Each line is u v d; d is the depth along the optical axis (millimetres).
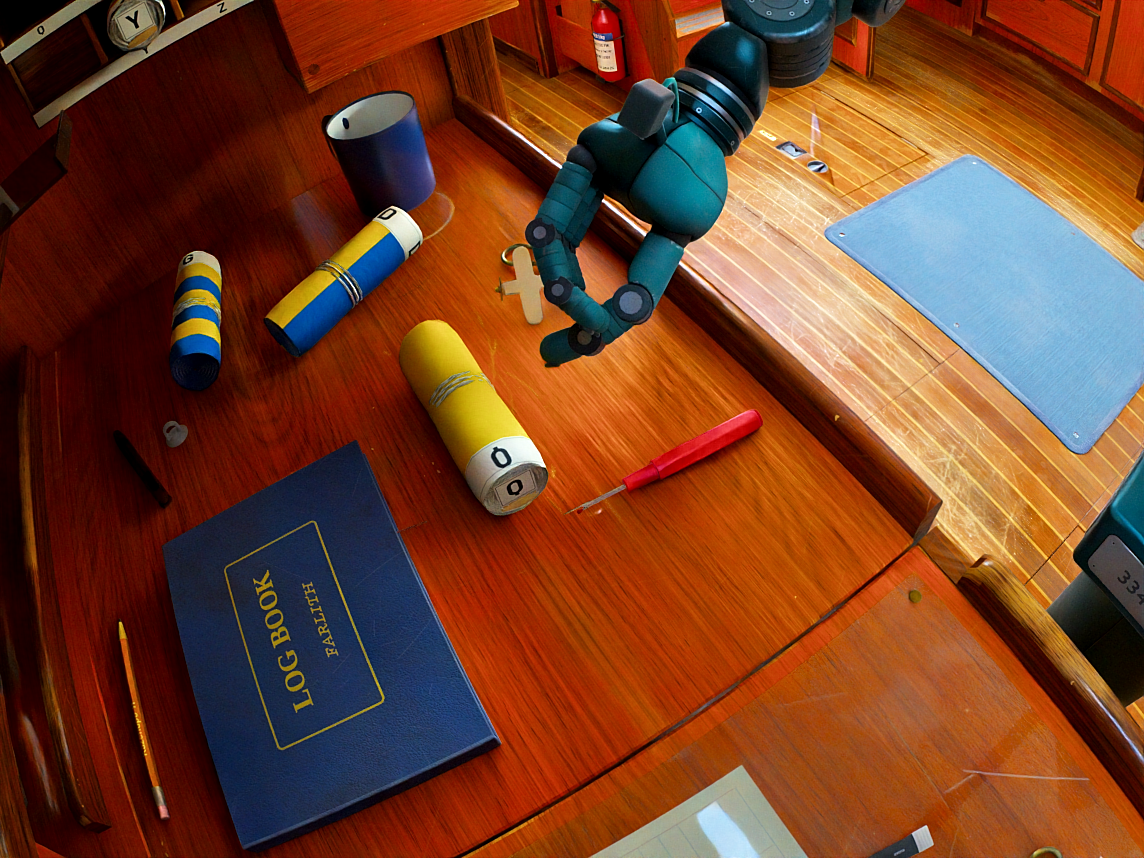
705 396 479
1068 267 1592
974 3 2255
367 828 351
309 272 618
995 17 2180
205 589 430
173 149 588
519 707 382
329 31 516
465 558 438
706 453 444
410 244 578
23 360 594
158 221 628
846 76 2220
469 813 351
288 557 435
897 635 369
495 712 382
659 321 522
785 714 357
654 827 334
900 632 370
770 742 350
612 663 389
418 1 537
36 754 389
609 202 567
